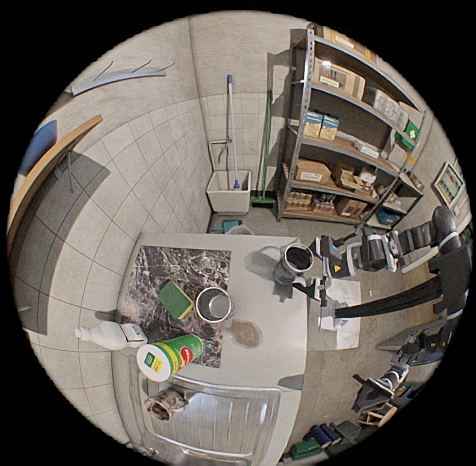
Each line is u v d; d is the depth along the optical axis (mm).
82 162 162
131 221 425
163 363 134
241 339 296
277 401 191
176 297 322
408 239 190
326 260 247
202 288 365
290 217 1569
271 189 1648
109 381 157
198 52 294
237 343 292
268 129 933
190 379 233
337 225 1492
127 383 187
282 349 276
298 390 205
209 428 137
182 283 373
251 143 1139
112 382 166
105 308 278
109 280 317
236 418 167
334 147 697
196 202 1081
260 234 1465
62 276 139
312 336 574
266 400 197
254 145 1156
